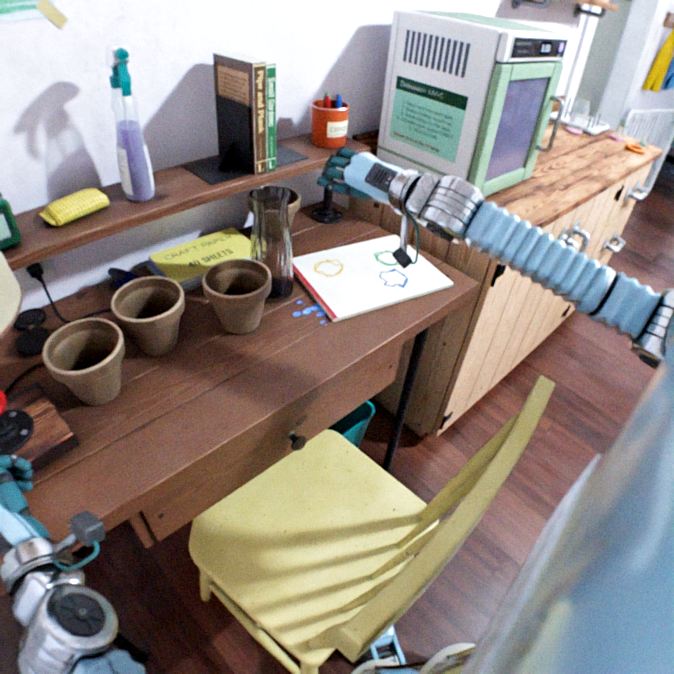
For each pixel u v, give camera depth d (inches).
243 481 28.98
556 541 8.25
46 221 26.88
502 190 45.13
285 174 34.48
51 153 27.87
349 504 34.78
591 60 121.17
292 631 27.56
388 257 39.19
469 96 36.01
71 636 11.79
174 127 33.03
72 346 25.68
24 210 28.55
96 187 31.37
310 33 36.18
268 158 33.08
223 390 27.53
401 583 15.25
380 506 34.80
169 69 30.24
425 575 15.50
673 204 133.52
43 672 11.54
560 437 62.42
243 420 25.99
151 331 27.02
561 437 62.43
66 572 13.87
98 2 24.62
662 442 5.61
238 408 26.60
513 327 55.69
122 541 47.64
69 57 25.36
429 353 52.05
